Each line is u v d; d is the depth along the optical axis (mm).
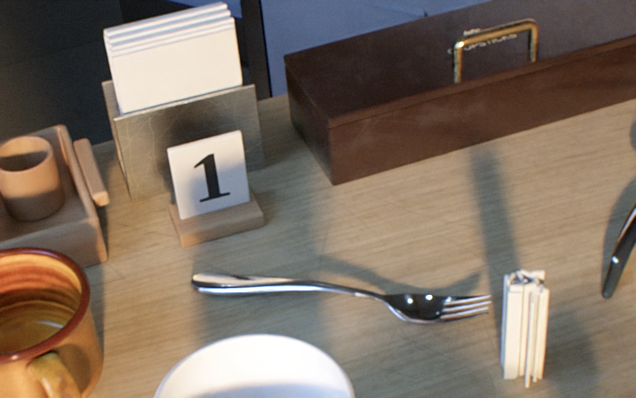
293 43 1550
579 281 809
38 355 744
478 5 954
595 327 778
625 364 752
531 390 748
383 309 816
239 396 646
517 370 753
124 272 876
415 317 802
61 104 2321
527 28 885
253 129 913
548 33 915
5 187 904
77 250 872
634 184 871
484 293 814
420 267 840
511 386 753
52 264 806
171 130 898
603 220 849
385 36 938
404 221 875
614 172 883
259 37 1578
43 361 735
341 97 888
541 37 912
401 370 775
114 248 896
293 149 952
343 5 1464
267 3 1533
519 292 709
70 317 827
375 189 905
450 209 878
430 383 764
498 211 870
